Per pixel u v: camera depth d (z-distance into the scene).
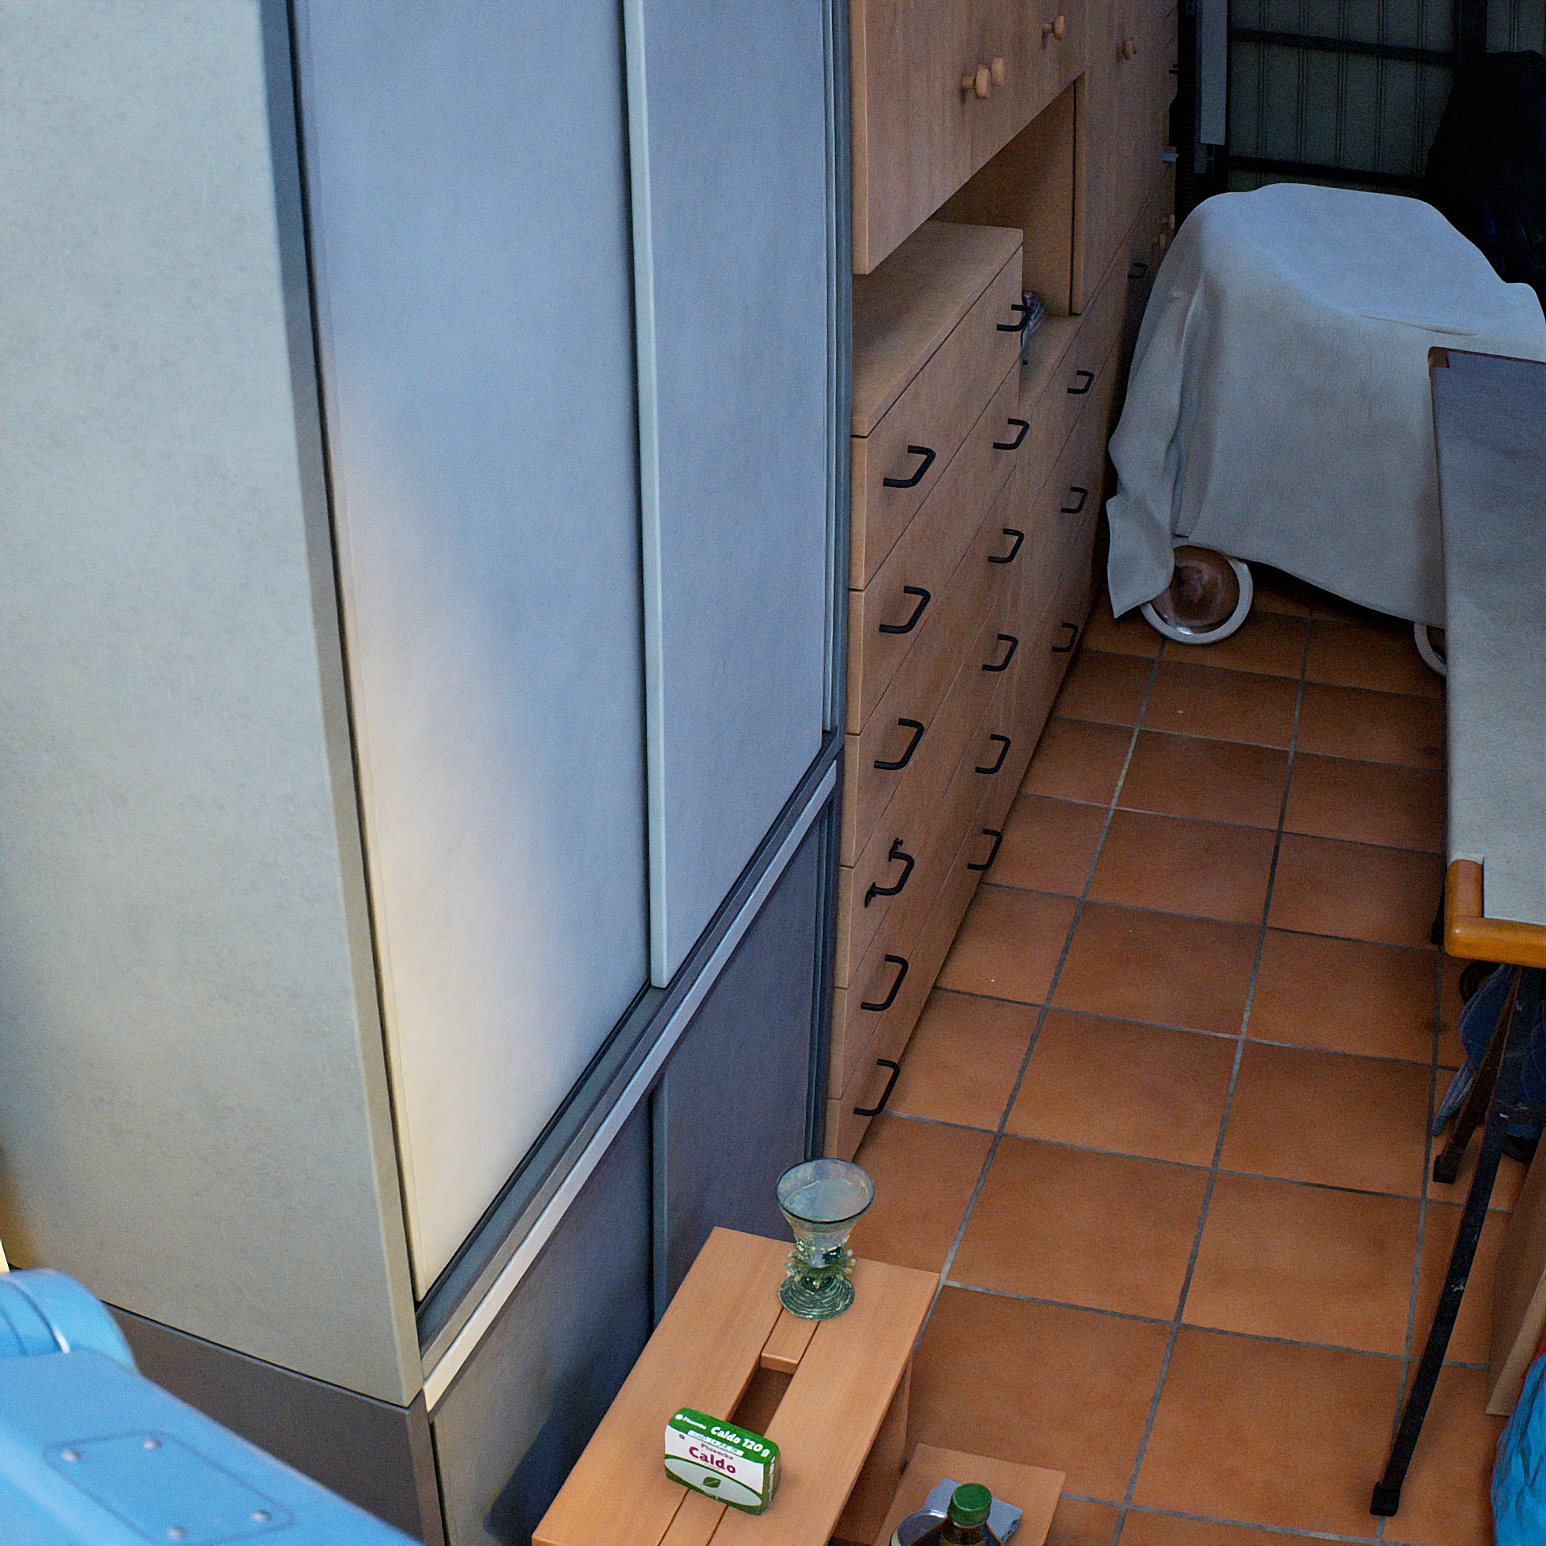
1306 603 3.876
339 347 0.963
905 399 1.968
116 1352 0.531
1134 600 3.682
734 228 1.440
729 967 1.692
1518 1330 1.773
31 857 1.088
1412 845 2.974
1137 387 3.585
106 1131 1.165
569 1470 1.560
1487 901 1.531
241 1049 1.075
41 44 0.864
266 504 0.912
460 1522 1.336
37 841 1.080
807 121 1.584
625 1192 1.576
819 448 1.733
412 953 1.132
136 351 0.910
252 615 0.942
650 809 1.467
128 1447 0.453
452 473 1.099
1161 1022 2.617
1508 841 1.615
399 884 1.104
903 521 2.026
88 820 1.053
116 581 0.973
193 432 0.914
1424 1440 1.808
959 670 2.450
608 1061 1.457
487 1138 1.278
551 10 1.137
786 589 1.690
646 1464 1.391
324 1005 1.030
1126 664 3.671
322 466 0.918
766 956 1.804
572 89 1.181
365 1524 0.424
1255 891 2.902
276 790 0.981
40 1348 0.516
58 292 0.916
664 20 1.257
